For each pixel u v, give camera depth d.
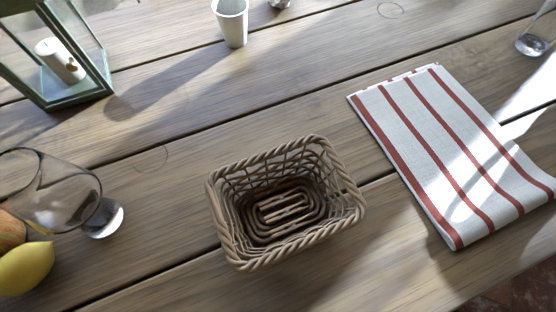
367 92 0.562
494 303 1.068
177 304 0.397
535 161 0.499
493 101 0.561
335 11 0.690
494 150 0.503
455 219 0.442
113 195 0.472
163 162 0.500
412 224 0.448
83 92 0.543
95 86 0.548
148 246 0.434
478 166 0.488
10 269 0.367
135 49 0.631
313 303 0.397
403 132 0.521
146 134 0.528
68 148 0.514
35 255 0.384
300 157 0.460
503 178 0.478
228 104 0.559
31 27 1.796
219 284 0.409
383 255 0.426
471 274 0.414
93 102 0.563
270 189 0.454
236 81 0.587
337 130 0.530
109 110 0.554
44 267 0.390
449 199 0.461
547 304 1.067
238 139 0.522
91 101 0.564
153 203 0.465
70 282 0.411
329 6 0.699
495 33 0.652
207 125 0.537
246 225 0.443
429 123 0.530
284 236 0.440
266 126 0.535
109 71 0.592
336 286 0.407
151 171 0.492
